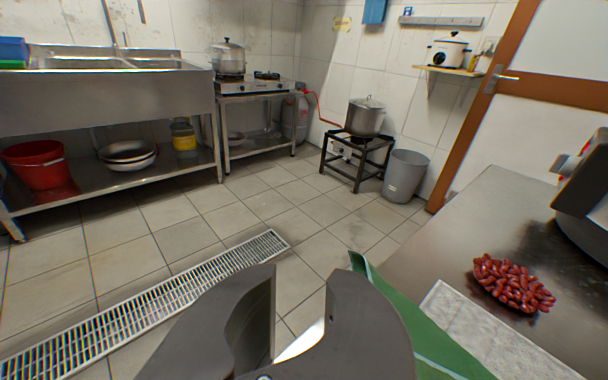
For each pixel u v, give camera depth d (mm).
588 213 385
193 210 1658
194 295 1197
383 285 291
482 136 1491
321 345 69
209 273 1312
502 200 528
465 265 356
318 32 2365
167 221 1543
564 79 1171
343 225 1663
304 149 2734
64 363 870
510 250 392
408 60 1826
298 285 1230
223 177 2062
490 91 1387
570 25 1120
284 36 2423
